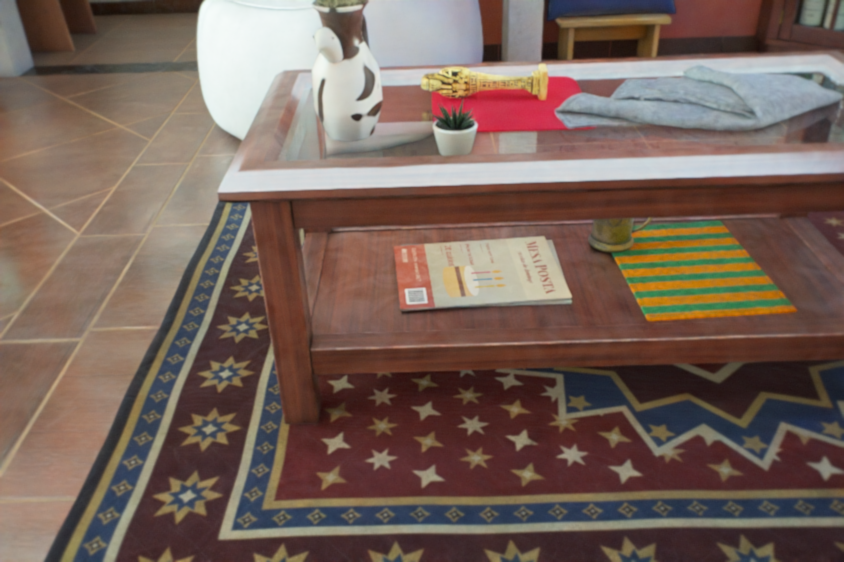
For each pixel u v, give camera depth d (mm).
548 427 1218
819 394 1266
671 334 1175
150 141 2348
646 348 1174
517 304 1261
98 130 2439
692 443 1179
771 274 1320
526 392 1292
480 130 1132
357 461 1168
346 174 999
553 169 996
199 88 2778
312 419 1234
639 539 1030
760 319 1208
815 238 1412
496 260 1370
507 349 1173
